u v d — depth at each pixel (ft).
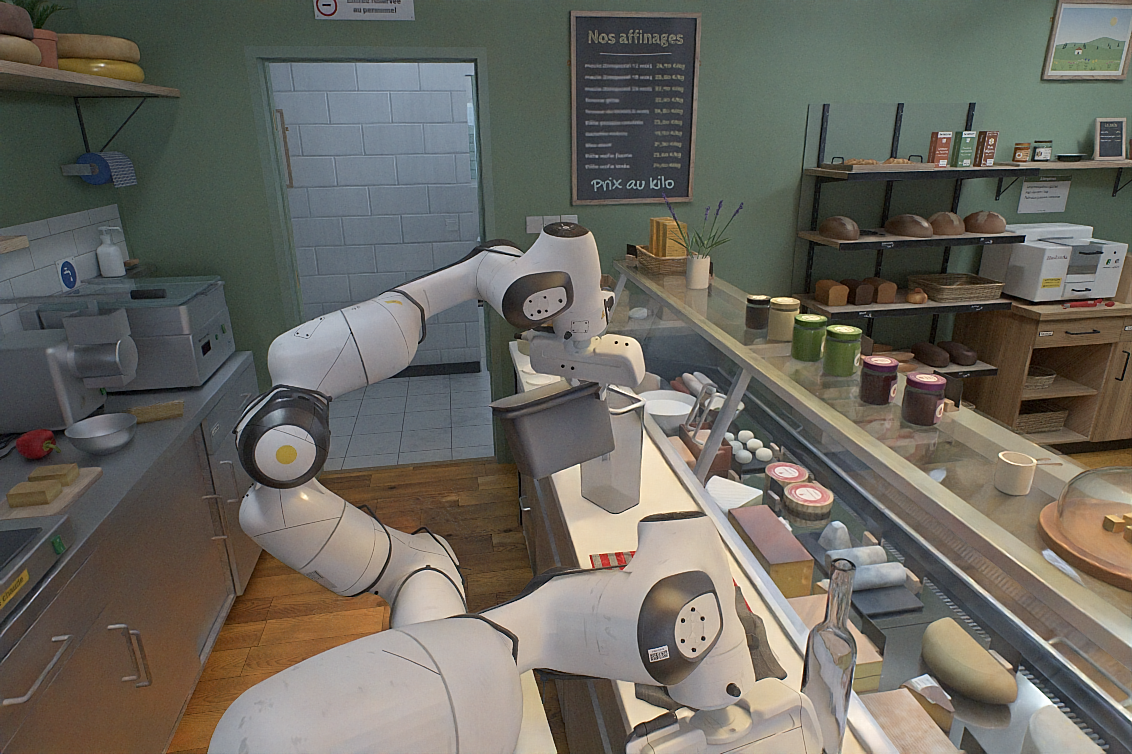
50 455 6.158
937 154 10.899
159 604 6.096
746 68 10.762
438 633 1.398
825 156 11.408
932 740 3.674
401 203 15.383
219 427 7.671
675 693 2.155
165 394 7.583
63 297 6.505
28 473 5.832
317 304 15.788
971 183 12.018
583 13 10.045
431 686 1.270
